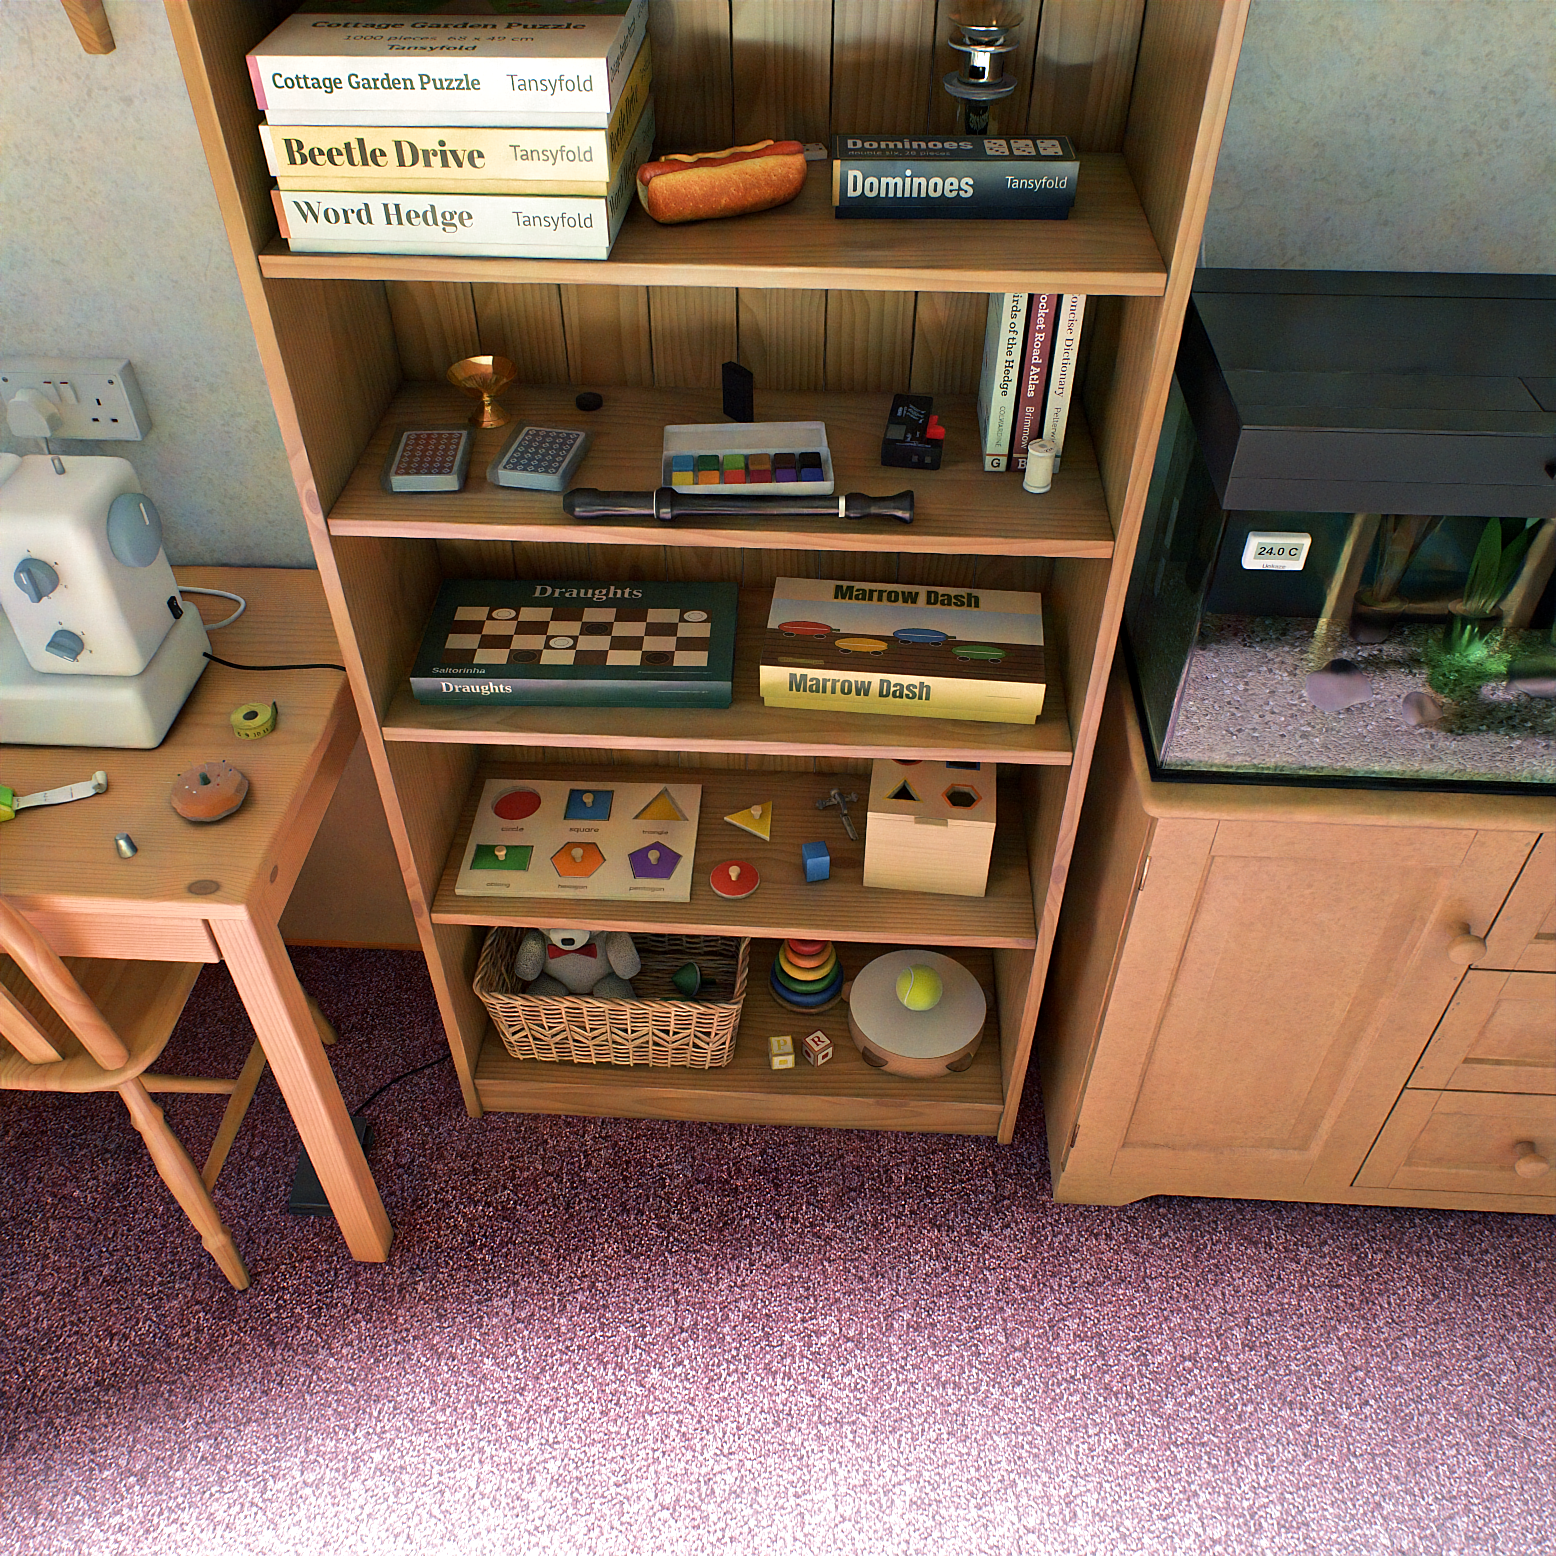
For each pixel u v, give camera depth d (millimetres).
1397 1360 1695
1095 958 1631
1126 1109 1691
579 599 1560
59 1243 1819
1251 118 1289
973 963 2051
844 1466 1606
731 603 1553
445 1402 1663
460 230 1093
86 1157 1914
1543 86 1255
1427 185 1320
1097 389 1369
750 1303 1753
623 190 1142
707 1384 1678
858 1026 1907
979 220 1163
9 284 1477
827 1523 1561
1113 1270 1784
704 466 1324
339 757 1598
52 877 1301
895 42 1234
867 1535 1551
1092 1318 1737
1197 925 1465
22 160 1385
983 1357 1701
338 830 1970
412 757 1574
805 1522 1562
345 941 2183
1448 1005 1522
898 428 1361
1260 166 1317
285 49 1023
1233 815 1314
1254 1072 1625
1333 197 1333
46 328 1509
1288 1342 1713
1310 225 1352
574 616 1536
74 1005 1375
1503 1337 1716
